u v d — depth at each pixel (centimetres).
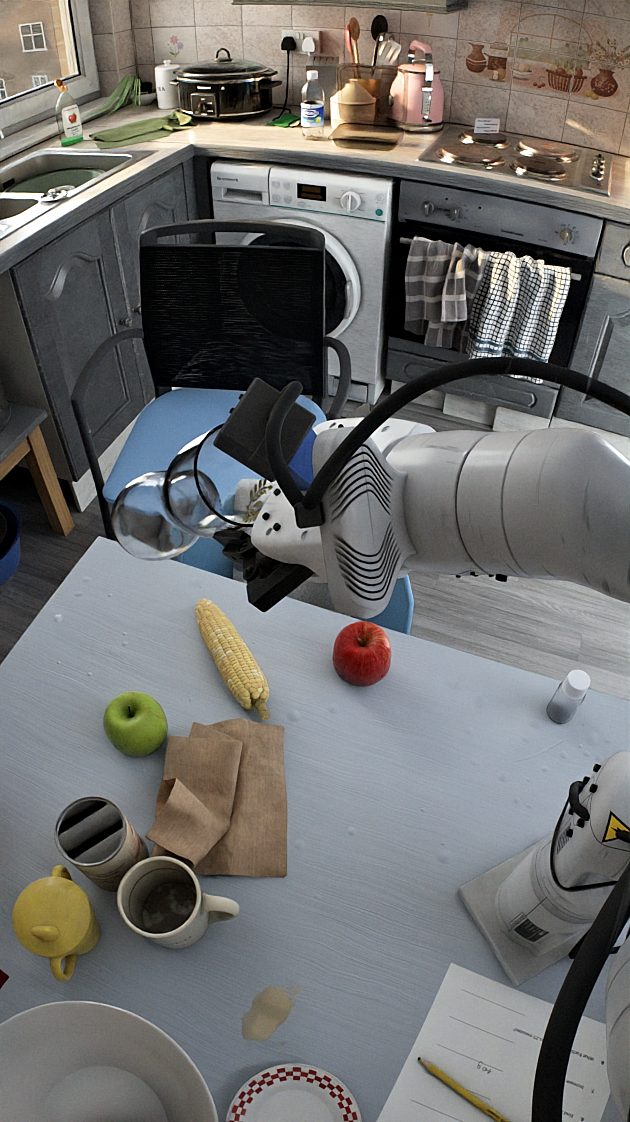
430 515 31.4
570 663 174.3
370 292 211.0
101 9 208.1
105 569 98.5
